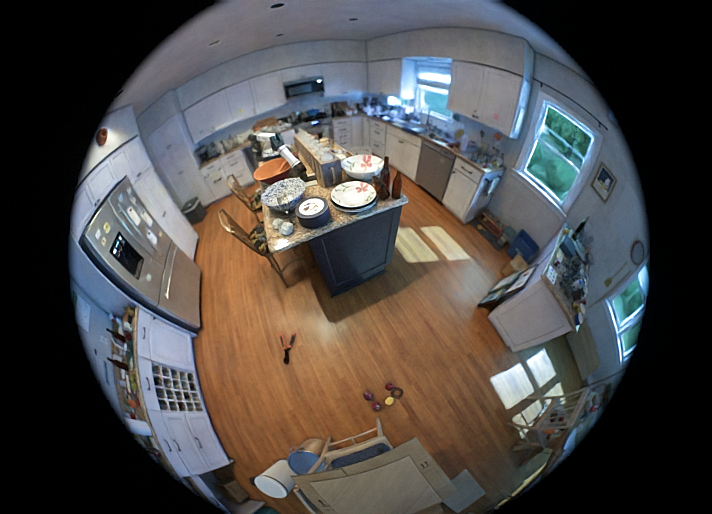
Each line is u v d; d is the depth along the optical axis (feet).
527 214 5.287
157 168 4.951
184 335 3.864
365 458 1.724
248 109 6.912
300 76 6.723
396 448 1.292
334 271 4.686
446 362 4.209
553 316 2.316
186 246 5.941
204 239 7.486
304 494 0.670
